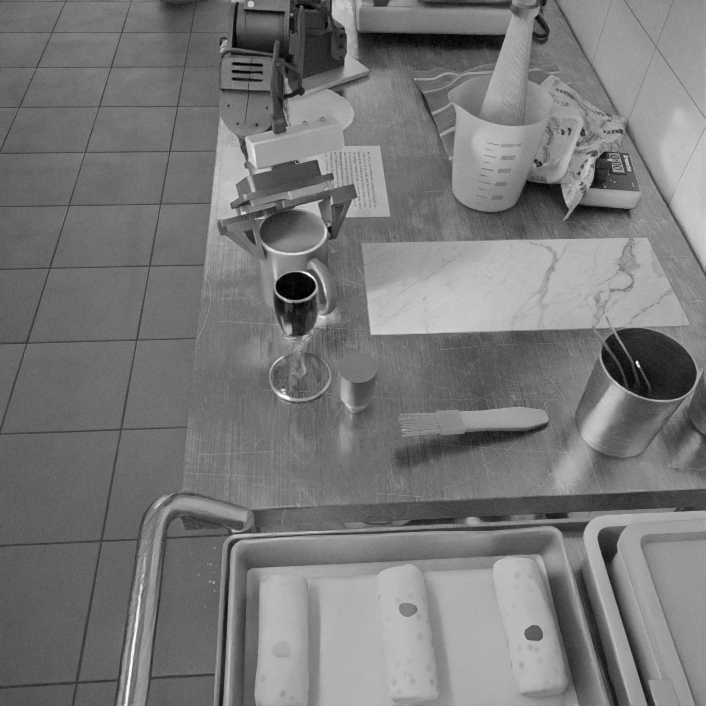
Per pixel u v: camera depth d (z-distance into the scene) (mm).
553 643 531
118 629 1453
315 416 747
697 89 931
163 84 2808
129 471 1689
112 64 2897
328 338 818
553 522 612
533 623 539
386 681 526
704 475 716
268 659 519
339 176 1016
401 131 1095
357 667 546
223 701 496
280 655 519
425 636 531
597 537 575
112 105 2700
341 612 573
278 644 524
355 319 838
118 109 2684
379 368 792
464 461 718
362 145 1068
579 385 785
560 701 535
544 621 541
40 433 1751
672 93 994
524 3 791
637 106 1099
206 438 726
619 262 915
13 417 1777
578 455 727
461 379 786
